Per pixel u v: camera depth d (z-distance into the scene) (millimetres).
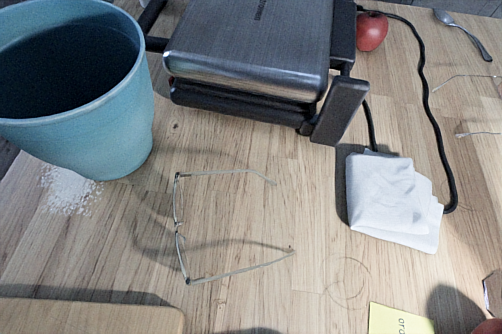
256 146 442
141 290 333
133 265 346
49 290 327
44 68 362
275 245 369
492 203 422
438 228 392
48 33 340
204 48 380
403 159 415
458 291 357
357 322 333
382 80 533
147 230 368
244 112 431
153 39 399
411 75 546
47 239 354
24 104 352
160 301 329
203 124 455
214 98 428
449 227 399
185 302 330
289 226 383
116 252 352
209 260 355
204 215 382
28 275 333
